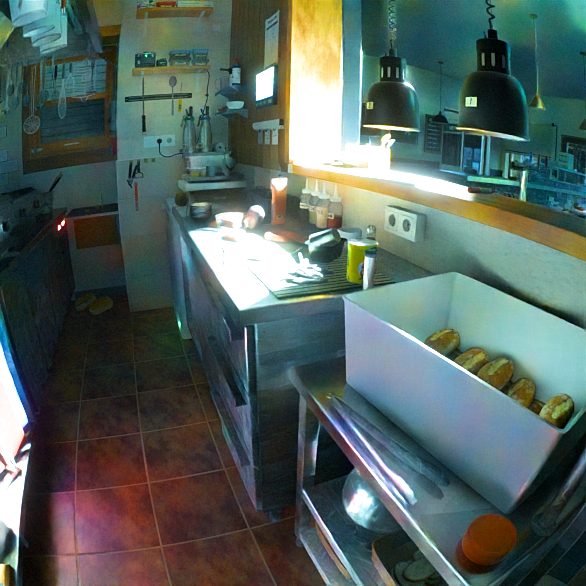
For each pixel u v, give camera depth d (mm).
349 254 978
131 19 2102
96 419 1709
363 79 5702
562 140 5853
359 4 1540
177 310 2511
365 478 610
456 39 3890
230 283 982
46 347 1806
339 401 751
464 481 544
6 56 1864
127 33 2139
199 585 967
